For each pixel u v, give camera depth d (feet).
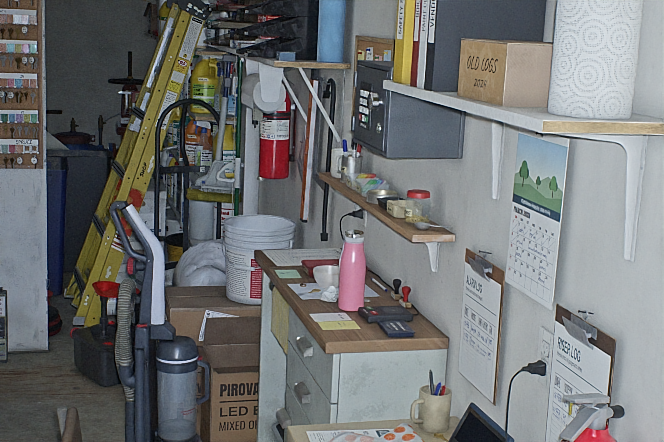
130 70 26.159
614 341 5.970
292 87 14.483
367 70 8.646
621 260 5.999
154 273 11.714
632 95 5.463
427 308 9.184
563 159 6.559
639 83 5.803
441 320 8.847
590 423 5.663
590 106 5.359
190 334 13.449
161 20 22.352
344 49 11.821
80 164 21.173
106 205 18.553
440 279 8.865
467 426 7.581
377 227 10.624
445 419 8.146
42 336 16.640
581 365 6.343
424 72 6.930
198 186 16.966
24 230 16.221
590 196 6.346
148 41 27.381
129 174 17.103
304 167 13.232
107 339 16.138
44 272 16.436
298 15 11.755
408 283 9.684
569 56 5.379
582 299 6.451
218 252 14.975
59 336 17.532
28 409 14.371
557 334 6.646
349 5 11.606
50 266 19.744
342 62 11.610
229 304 13.622
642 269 5.783
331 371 8.494
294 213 14.404
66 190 19.780
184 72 17.168
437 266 8.908
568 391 6.514
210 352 13.516
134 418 12.240
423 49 6.941
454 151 8.325
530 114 5.445
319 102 11.817
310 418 9.222
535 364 6.901
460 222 8.413
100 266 17.164
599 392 6.135
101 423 14.014
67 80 27.056
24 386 15.210
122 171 17.315
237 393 12.783
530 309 7.166
